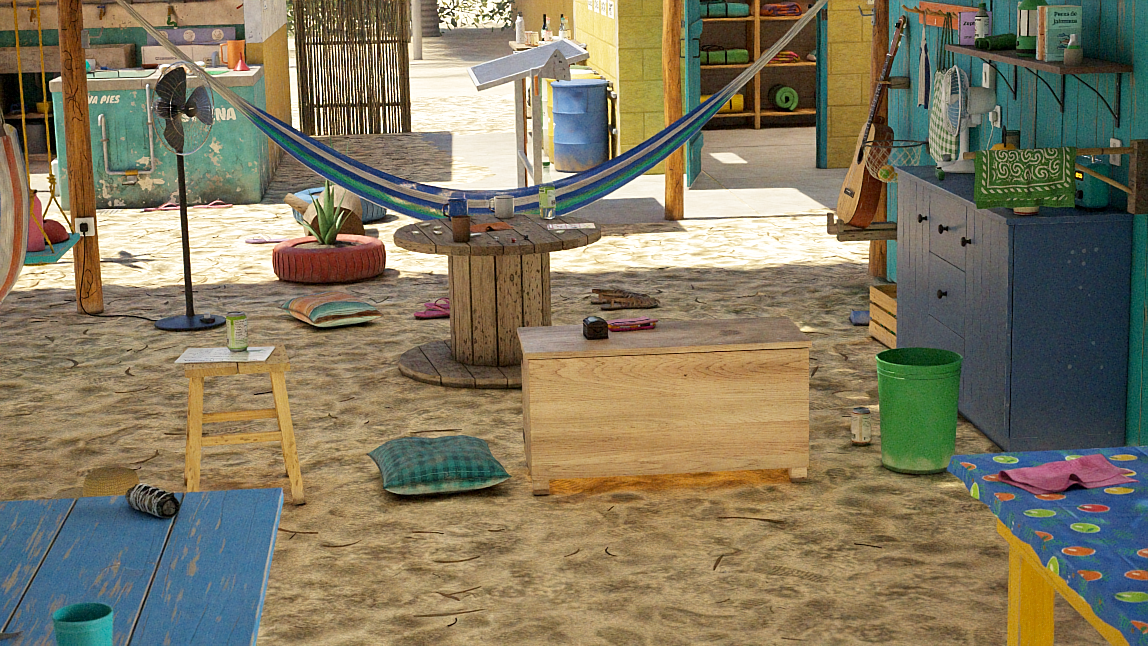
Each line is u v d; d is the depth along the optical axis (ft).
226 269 33.709
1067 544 10.113
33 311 30.242
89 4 53.916
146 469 21.081
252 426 22.836
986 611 16.142
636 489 19.918
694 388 19.665
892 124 30.017
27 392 24.806
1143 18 19.754
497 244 24.121
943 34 26.025
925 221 23.347
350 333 27.984
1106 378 20.569
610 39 45.996
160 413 23.544
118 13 54.036
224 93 29.534
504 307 24.900
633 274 32.268
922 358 20.721
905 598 16.514
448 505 19.488
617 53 44.642
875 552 17.740
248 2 44.430
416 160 49.030
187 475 20.407
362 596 16.876
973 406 21.668
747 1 54.986
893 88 28.872
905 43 29.056
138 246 36.462
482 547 18.163
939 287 22.852
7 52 51.803
